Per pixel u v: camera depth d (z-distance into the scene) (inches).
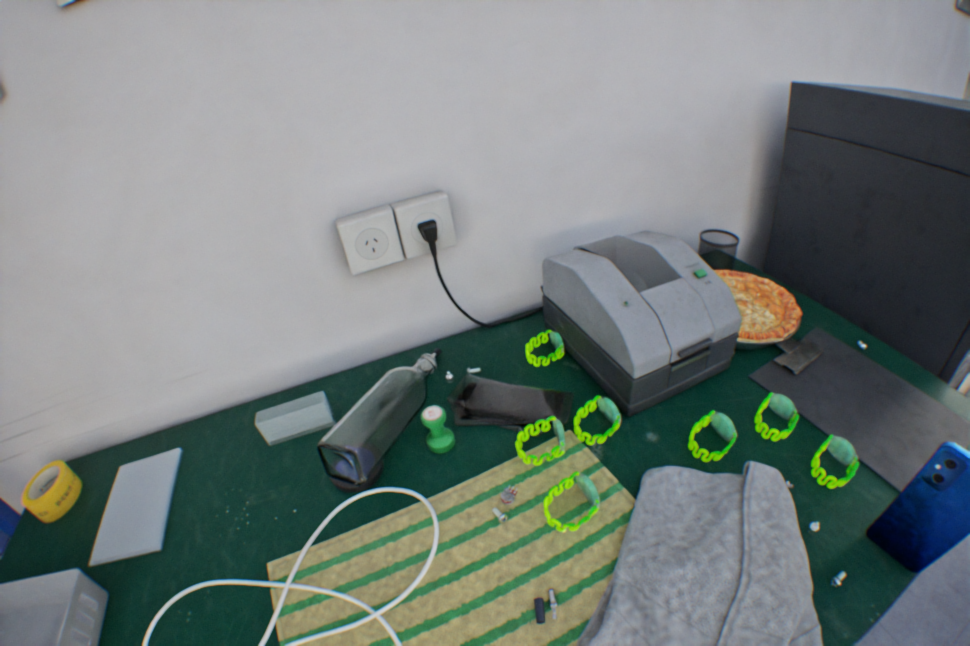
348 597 15.05
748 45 25.78
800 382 20.28
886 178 20.20
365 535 17.72
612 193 29.30
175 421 26.91
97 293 20.56
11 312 18.53
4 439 21.88
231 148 19.82
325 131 21.18
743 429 18.90
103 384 23.42
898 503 10.84
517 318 30.36
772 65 27.39
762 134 30.91
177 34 15.66
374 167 23.18
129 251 20.27
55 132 15.37
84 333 21.31
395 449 22.11
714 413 19.09
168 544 17.96
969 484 8.19
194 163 19.44
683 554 13.06
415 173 24.17
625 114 26.23
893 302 22.35
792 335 23.78
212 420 26.16
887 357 20.04
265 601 15.32
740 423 19.25
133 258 20.56
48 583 13.77
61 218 17.64
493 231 27.90
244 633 14.03
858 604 10.49
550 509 17.54
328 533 18.14
